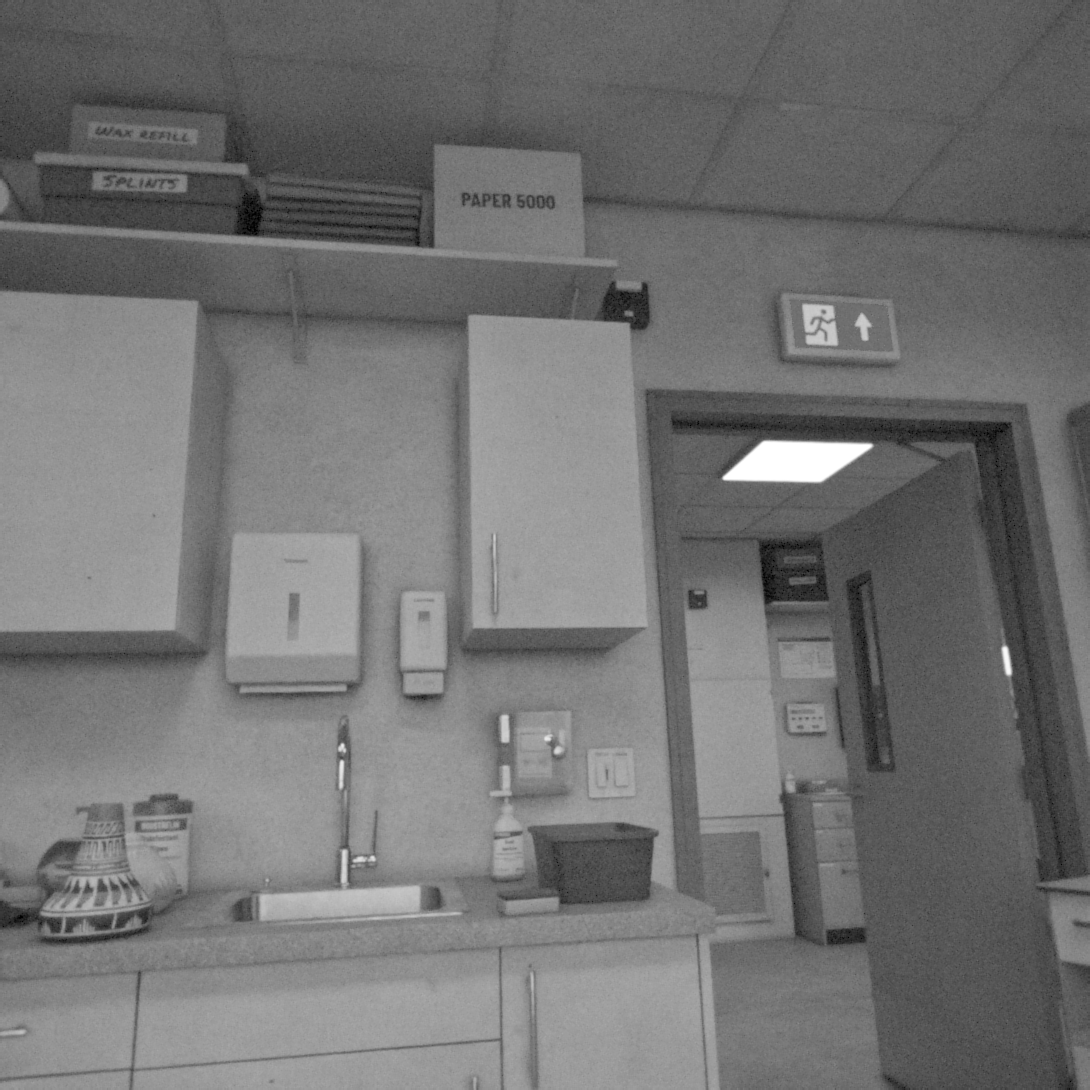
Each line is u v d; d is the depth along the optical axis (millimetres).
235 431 2196
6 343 1825
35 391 1811
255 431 2205
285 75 2040
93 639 1811
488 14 1894
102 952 1334
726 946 5613
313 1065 1377
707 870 5802
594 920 1458
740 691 6129
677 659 2223
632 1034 1462
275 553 2008
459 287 2184
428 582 2182
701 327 2483
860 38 1989
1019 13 1936
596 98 2142
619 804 2125
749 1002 4298
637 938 1501
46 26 1887
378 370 2297
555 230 2130
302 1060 1376
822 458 4680
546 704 2155
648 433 2377
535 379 1998
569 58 2018
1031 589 2470
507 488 1924
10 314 1841
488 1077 1412
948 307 2636
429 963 1439
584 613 1883
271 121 2182
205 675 2045
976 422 2549
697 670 6125
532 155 2173
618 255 2497
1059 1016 2392
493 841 1945
